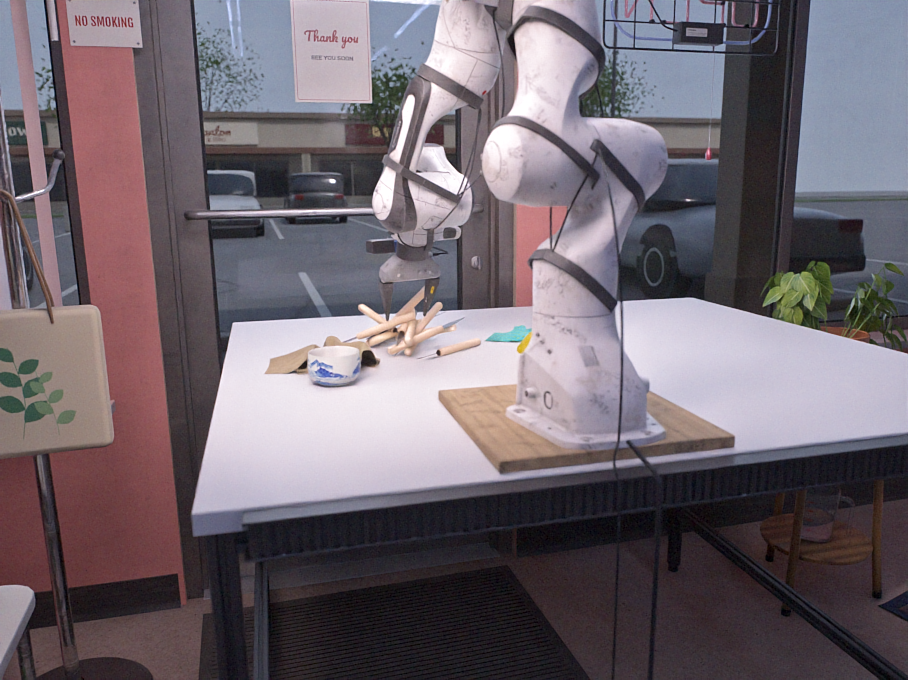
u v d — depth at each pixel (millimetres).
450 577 2211
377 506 764
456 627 1955
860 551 1996
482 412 1010
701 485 862
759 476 878
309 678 1762
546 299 945
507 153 865
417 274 1422
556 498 813
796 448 914
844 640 1544
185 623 1997
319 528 750
